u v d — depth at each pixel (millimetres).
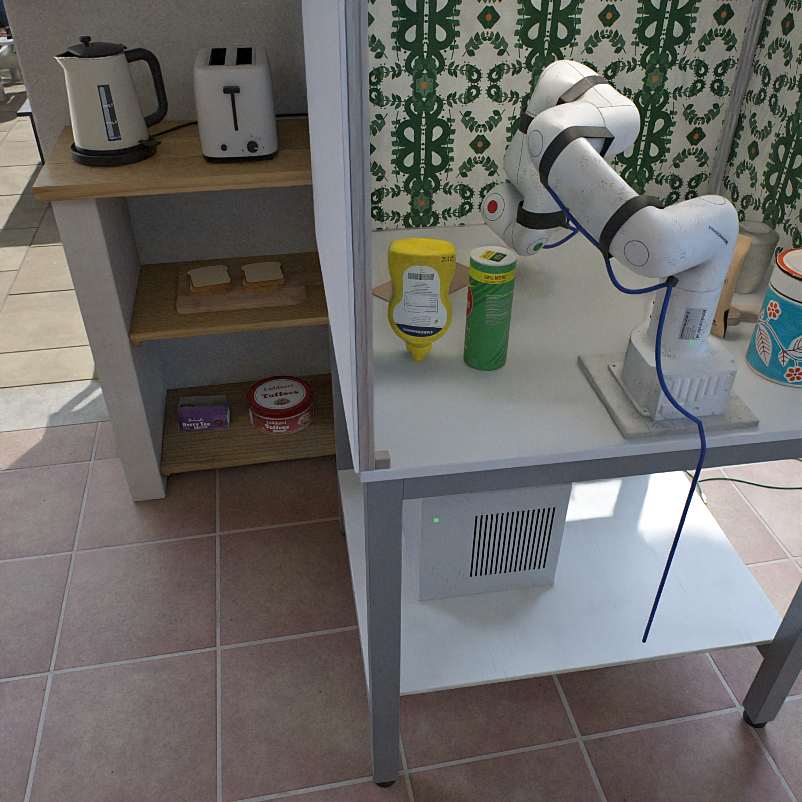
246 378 2392
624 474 1066
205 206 2050
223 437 2168
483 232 1572
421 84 1413
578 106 975
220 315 1884
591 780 1487
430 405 1089
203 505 2090
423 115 1447
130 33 1775
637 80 1472
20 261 3277
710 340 1072
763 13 1415
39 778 1476
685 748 1541
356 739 1551
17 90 5500
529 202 1146
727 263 966
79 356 2680
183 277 2006
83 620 1778
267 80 1588
